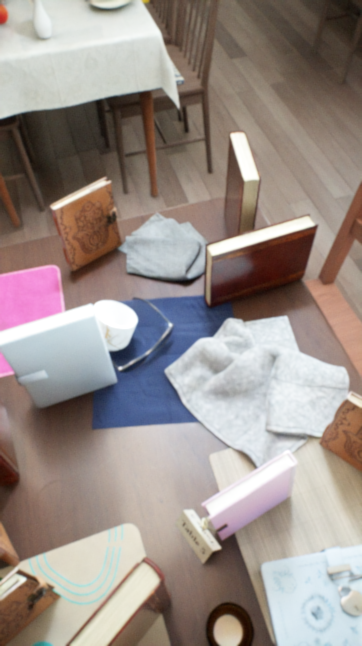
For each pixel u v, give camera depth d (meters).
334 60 3.023
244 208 0.941
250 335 0.895
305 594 0.661
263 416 0.838
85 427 0.839
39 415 0.853
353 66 2.978
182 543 0.728
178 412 0.851
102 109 2.356
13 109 1.726
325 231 2.155
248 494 0.588
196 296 1.000
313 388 0.850
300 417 0.818
